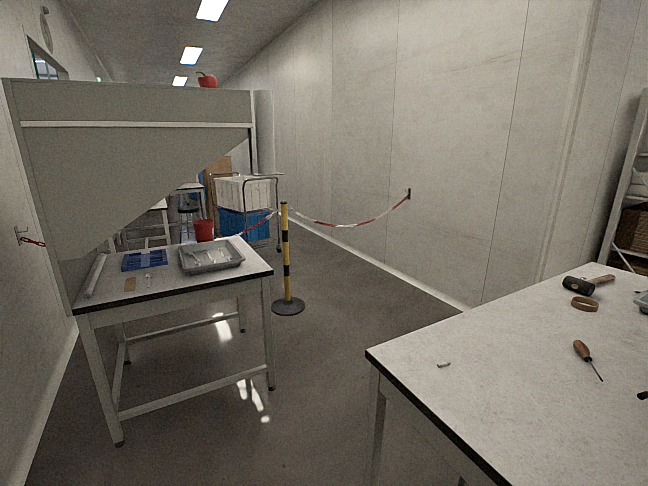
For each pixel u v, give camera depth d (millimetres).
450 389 772
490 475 584
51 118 991
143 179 1169
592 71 1719
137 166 1148
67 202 1074
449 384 788
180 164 1215
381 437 990
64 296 1142
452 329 1024
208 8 3882
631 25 1801
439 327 1037
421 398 746
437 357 890
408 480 1260
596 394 742
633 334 975
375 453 999
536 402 725
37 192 1025
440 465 1318
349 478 1272
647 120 2262
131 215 1181
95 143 1068
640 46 1921
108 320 1247
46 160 1016
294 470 1307
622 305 1154
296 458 1359
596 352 895
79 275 1344
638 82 2032
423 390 770
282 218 2396
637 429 644
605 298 1210
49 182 1035
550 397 738
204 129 1223
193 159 1233
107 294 1284
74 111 1015
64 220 1084
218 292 1441
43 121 982
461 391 765
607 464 574
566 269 2237
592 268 1506
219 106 1223
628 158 2059
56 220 1073
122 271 1515
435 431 720
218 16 4137
